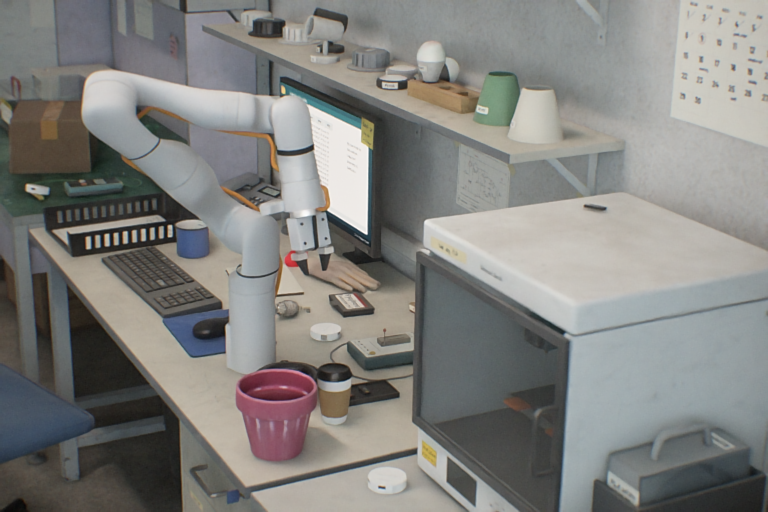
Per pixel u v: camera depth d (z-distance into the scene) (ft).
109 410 13.609
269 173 12.734
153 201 12.258
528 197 8.806
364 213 9.867
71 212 11.473
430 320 7.003
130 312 9.606
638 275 6.083
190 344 9.020
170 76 14.668
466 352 7.181
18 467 12.407
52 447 12.804
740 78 6.825
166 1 12.290
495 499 6.588
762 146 6.770
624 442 6.112
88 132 12.983
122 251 10.917
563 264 6.214
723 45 6.905
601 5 7.790
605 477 6.122
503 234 6.640
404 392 8.366
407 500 7.057
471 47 9.195
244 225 8.260
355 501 7.037
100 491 11.999
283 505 6.984
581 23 8.012
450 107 8.474
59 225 11.447
